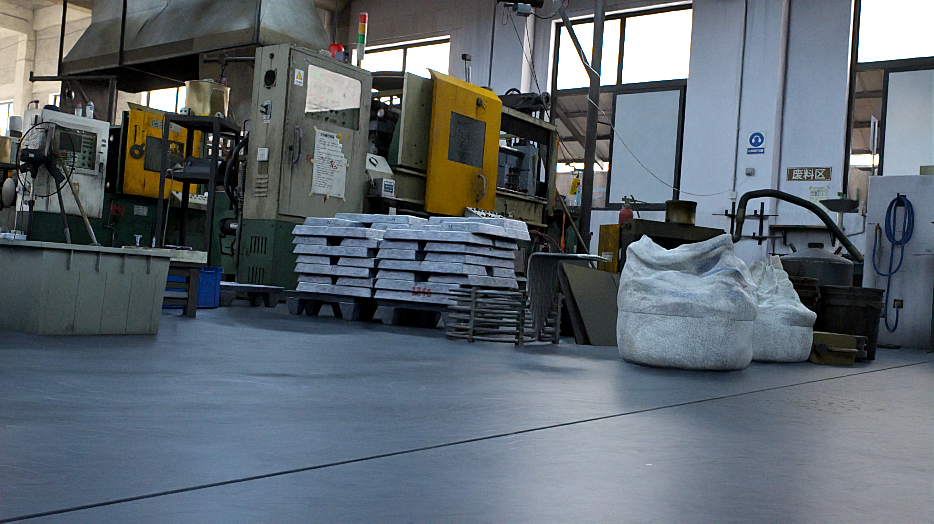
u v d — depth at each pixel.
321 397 1.541
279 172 5.569
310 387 1.663
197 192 9.622
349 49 14.701
